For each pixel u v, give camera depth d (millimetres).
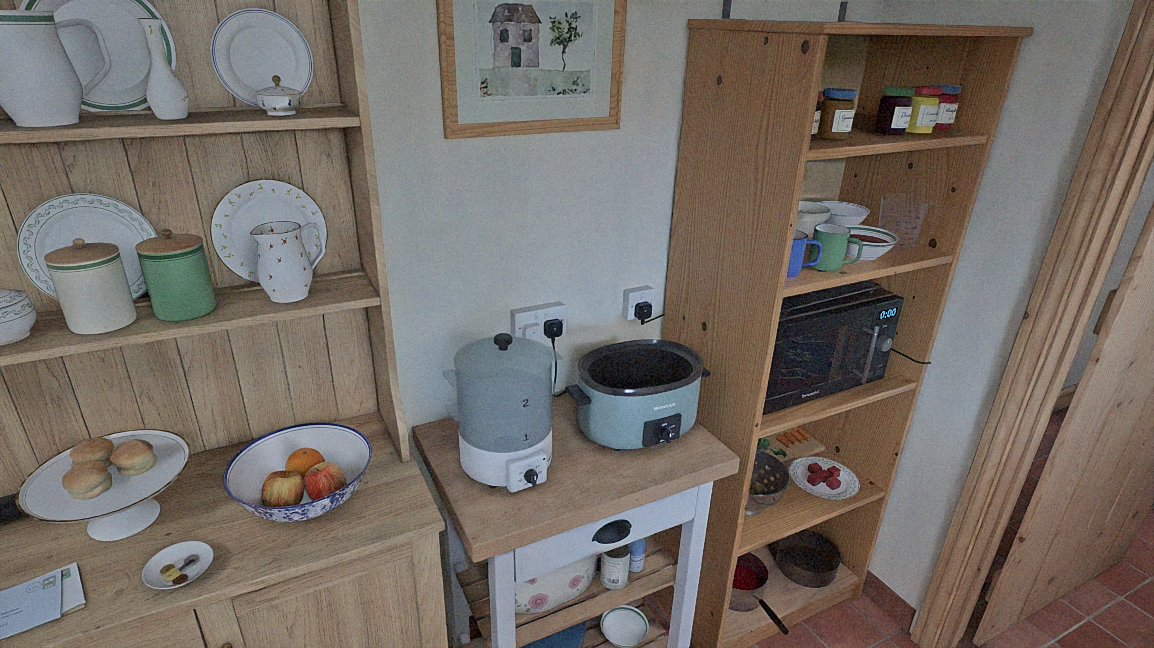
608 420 1520
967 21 1661
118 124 1027
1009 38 1525
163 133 1039
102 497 1154
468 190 1515
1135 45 1352
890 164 1859
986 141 1612
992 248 1706
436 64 1374
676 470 1511
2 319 1067
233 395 1436
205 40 1163
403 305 1554
